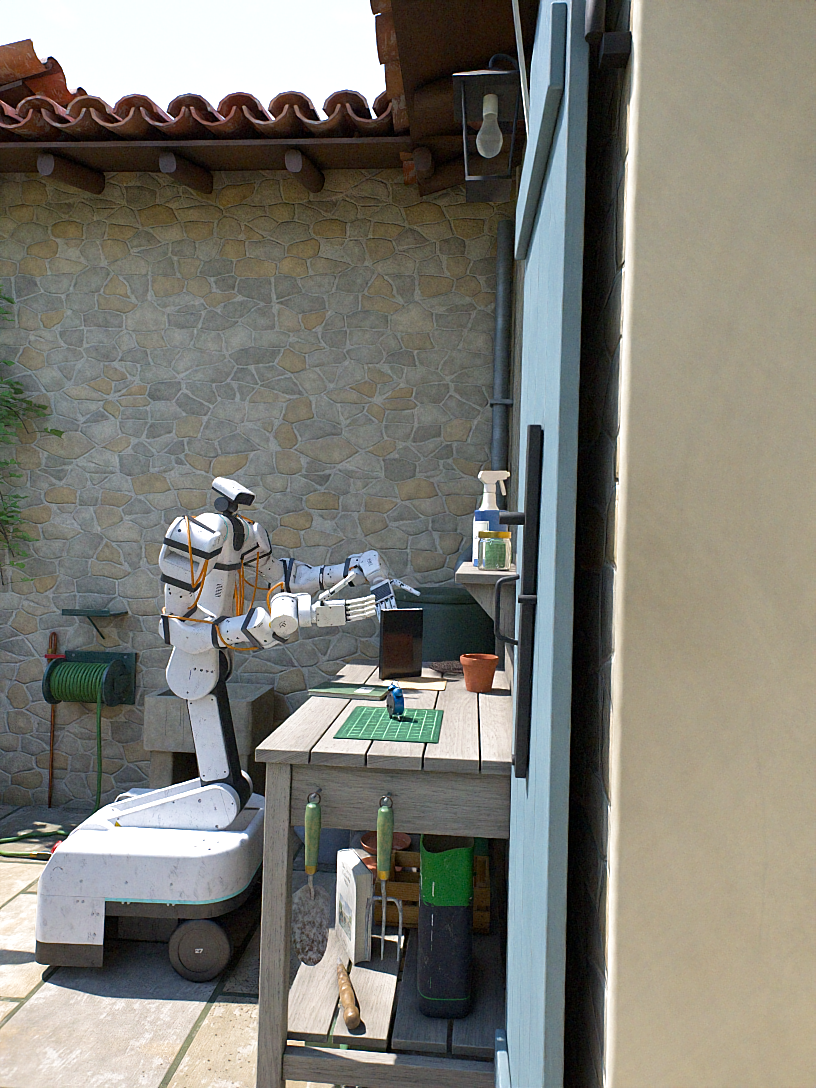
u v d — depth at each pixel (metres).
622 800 0.768
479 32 2.320
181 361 3.333
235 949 2.232
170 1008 1.949
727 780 0.759
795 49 0.758
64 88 3.194
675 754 0.764
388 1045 1.803
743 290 0.761
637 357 0.770
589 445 0.988
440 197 3.237
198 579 2.045
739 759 0.758
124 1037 1.835
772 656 0.756
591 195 1.038
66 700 3.211
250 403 3.305
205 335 3.325
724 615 0.760
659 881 0.764
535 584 1.007
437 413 3.232
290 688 3.280
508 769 1.377
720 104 0.764
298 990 1.607
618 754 0.770
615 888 0.770
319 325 3.280
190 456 3.327
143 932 2.182
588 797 0.924
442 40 2.310
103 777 3.351
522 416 1.309
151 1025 1.881
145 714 2.948
